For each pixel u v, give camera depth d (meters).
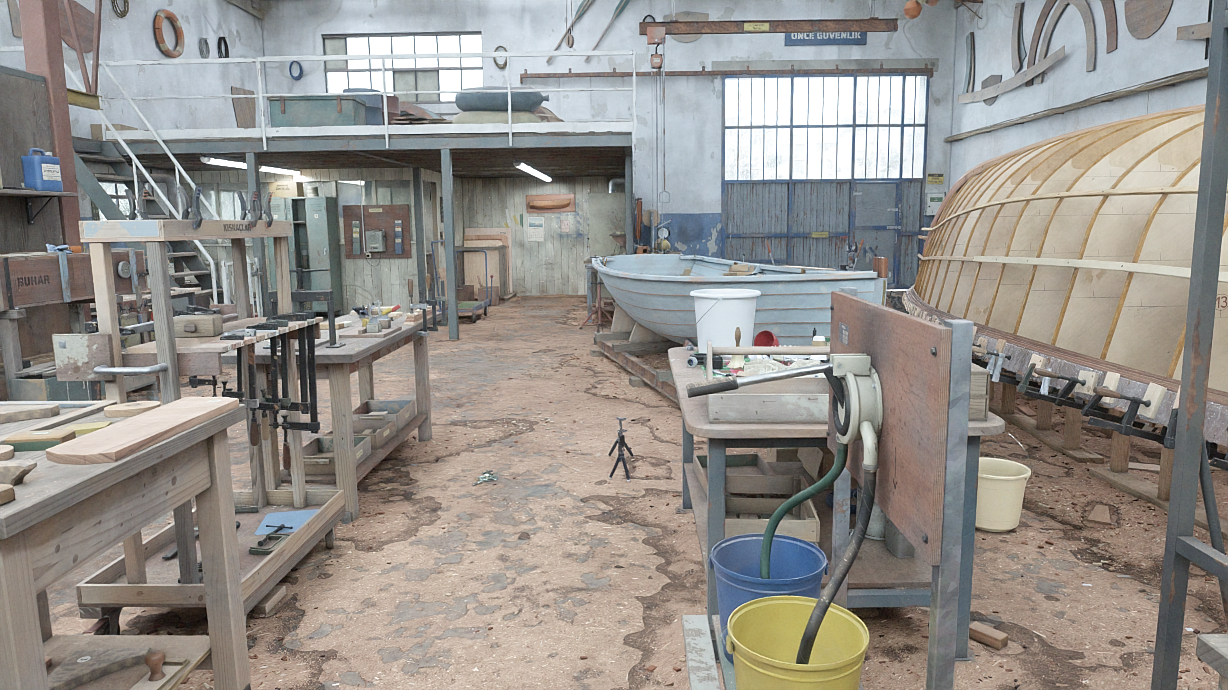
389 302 12.108
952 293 5.549
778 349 2.363
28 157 4.854
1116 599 2.786
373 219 11.907
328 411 5.810
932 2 11.061
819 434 2.227
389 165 11.661
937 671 1.355
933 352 1.285
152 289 2.330
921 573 2.479
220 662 2.168
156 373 2.408
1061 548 3.228
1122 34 9.570
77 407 2.128
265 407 2.824
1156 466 4.214
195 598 2.457
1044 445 4.670
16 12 8.772
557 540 3.386
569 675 2.368
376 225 11.919
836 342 1.931
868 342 1.664
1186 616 2.657
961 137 14.084
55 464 1.618
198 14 12.540
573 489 4.036
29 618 1.428
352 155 9.881
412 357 8.160
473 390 6.490
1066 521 3.506
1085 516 3.571
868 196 14.948
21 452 1.707
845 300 1.844
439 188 13.029
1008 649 2.474
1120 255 3.828
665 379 5.793
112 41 10.444
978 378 2.251
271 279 11.652
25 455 1.685
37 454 1.692
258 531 3.041
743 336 3.333
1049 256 4.242
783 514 1.910
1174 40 8.639
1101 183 4.195
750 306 3.326
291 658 2.476
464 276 14.458
